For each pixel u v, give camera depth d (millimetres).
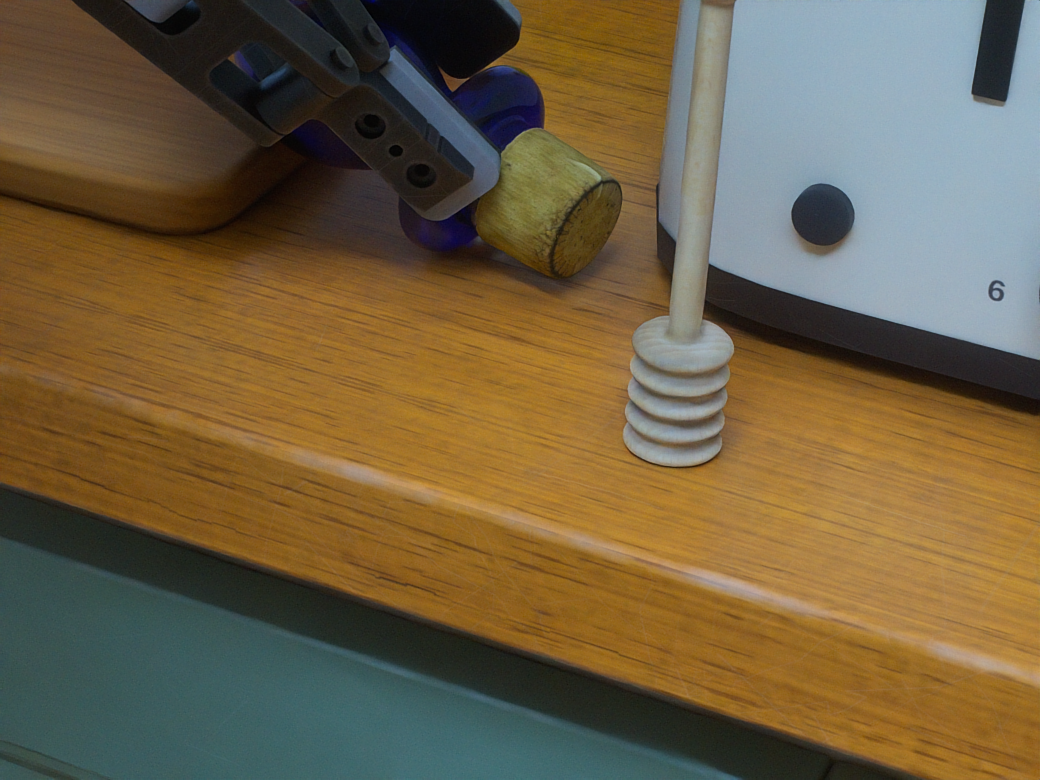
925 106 520
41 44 648
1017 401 551
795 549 496
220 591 584
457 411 532
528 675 564
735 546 495
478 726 560
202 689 591
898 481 520
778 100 534
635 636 499
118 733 610
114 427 532
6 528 600
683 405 512
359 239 597
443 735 566
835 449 529
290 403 531
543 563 500
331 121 540
